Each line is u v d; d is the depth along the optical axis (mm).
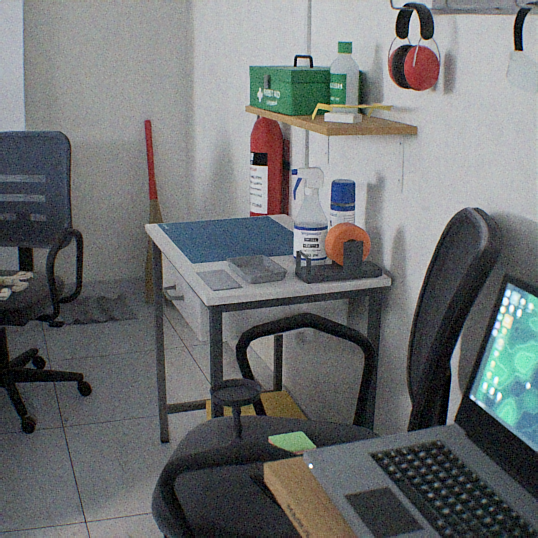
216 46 3240
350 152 2105
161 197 3914
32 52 3493
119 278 3949
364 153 2025
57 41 3521
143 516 2119
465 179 1590
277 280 1823
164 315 3723
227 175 3234
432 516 868
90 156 3731
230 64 3071
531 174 1378
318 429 1664
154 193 3747
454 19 1559
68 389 2907
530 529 831
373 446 1033
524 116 1379
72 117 3648
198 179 3701
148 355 3252
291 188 2549
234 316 1898
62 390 2896
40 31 3479
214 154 3398
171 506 1224
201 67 3496
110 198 3823
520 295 1009
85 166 3735
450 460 992
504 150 1450
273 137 2474
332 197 1972
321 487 965
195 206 3799
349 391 2243
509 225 1458
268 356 2924
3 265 3374
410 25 1732
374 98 1941
